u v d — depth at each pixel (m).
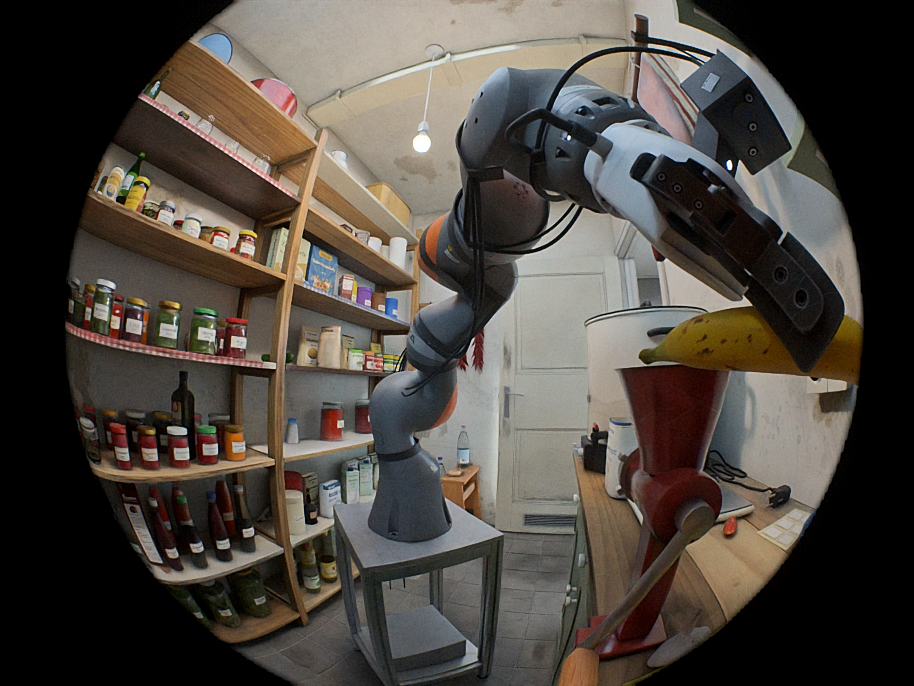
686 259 0.110
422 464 0.751
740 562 0.192
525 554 1.613
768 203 0.404
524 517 1.926
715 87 0.085
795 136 0.124
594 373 0.800
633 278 2.068
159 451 0.615
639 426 0.192
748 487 0.407
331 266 1.509
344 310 1.508
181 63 0.389
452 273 0.594
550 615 0.992
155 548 0.366
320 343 1.366
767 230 0.069
